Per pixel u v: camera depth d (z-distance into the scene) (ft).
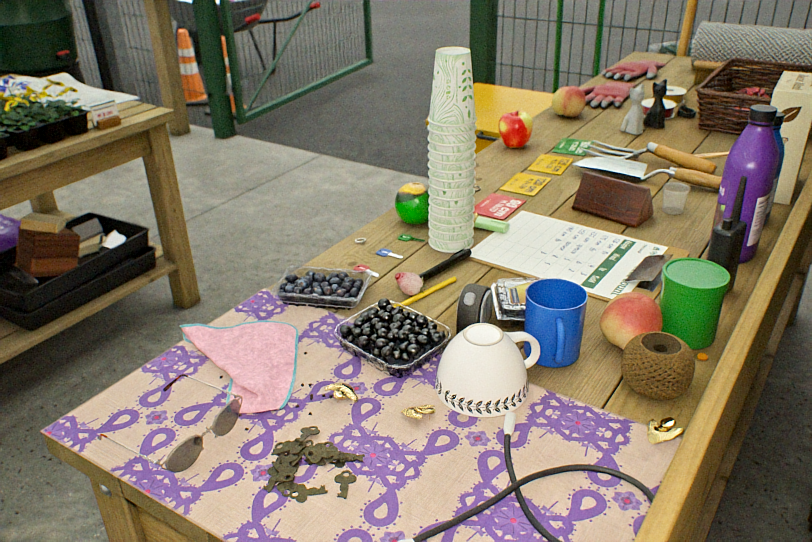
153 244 8.905
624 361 3.019
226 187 11.989
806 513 5.900
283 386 3.131
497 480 2.646
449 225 4.086
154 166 7.897
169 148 7.947
